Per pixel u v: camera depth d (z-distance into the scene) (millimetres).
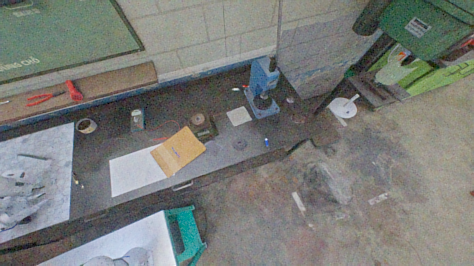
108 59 850
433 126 1968
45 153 1000
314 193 1665
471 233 1484
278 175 1753
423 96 2166
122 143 1019
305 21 1058
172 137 1020
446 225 1516
